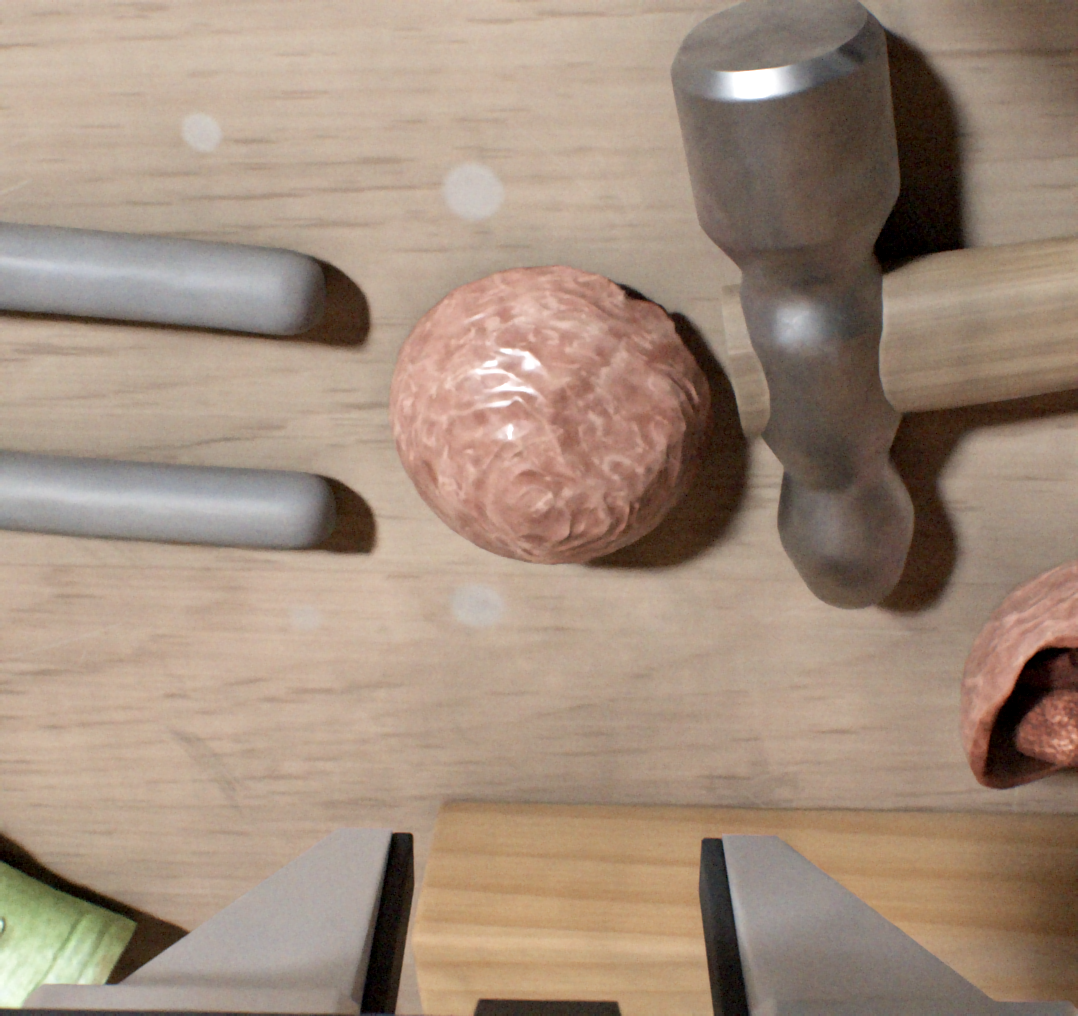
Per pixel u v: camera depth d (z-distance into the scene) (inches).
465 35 9.48
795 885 5.51
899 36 9.25
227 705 12.78
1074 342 9.29
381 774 13.06
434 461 10.12
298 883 5.47
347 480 11.41
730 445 10.94
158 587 12.14
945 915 11.80
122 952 14.28
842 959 5.03
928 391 9.59
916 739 12.31
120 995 4.61
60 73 9.85
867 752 12.43
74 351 11.00
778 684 12.12
